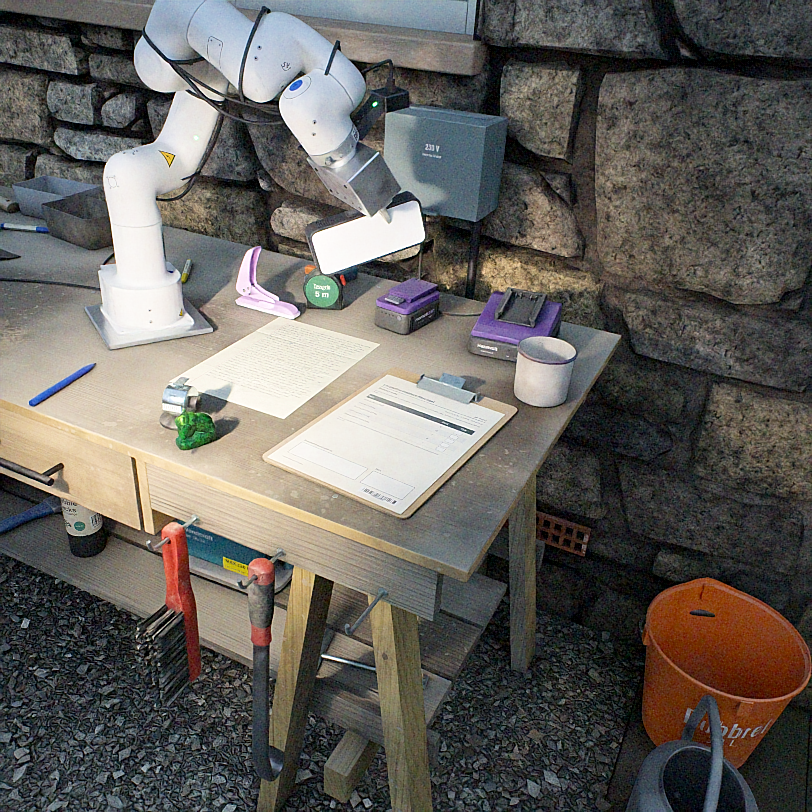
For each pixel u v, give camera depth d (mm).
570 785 1557
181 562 1056
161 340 1334
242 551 1558
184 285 1555
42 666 1729
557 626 1920
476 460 1083
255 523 1033
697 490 1662
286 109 1065
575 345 1426
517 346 1216
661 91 1356
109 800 1466
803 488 1553
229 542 1562
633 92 1378
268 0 1744
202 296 1513
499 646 1843
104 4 1734
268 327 1411
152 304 1323
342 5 1674
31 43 1926
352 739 1338
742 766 1619
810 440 1506
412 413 1171
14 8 1849
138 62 1126
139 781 1504
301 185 1765
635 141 1411
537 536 1845
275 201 1861
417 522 958
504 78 1468
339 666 1442
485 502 1001
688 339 1524
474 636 1525
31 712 1628
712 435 1575
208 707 1659
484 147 1410
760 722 1484
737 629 1692
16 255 1624
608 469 1752
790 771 1617
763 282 1412
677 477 1681
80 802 1469
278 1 1734
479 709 1700
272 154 1765
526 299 1419
